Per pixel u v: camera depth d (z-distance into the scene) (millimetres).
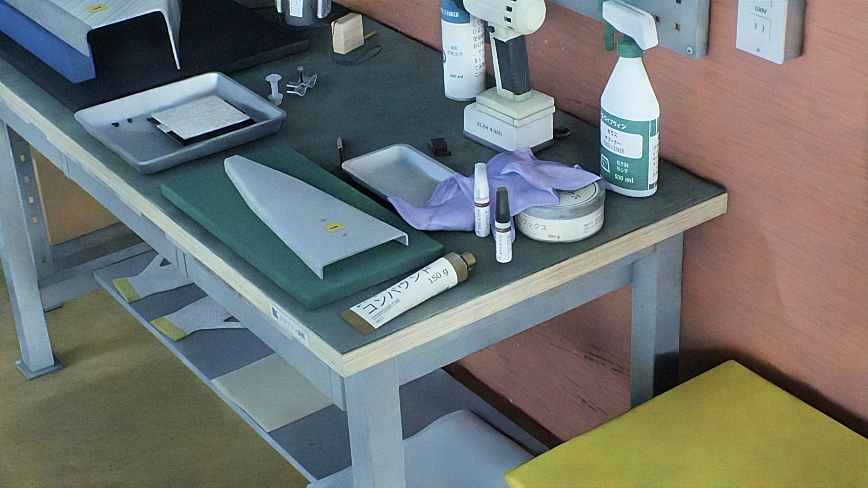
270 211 1931
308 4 2586
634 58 1925
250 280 1858
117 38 2553
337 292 1795
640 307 2101
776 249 1981
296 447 2559
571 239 1896
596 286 2070
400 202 1957
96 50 2509
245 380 2738
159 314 2961
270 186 1993
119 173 2139
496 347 2672
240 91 2315
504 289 1819
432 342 1845
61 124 2299
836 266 1899
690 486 1808
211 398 3031
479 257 1878
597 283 2069
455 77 2286
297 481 2782
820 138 1849
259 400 2680
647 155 1964
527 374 2614
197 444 2898
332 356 1723
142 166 2111
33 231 3256
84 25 2312
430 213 1918
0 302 3406
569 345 2472
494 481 2432
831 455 1847
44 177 3296
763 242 1998
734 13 1902
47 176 3299
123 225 3446
